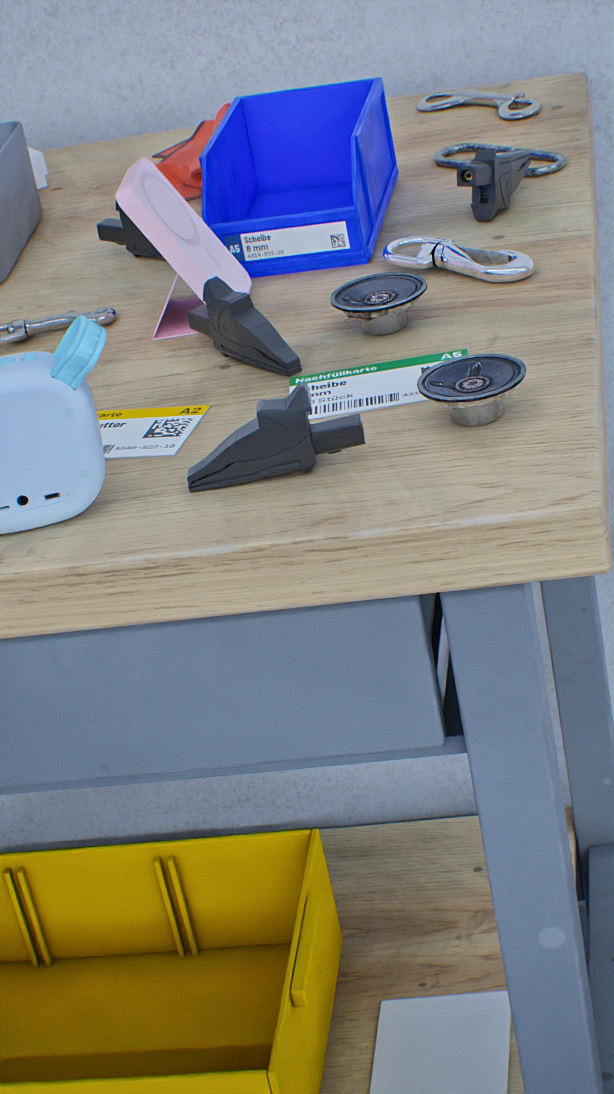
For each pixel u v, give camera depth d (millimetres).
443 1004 1692
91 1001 1771
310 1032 1617
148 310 1330
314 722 1128
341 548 1013
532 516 995
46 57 1713
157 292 1357
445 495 1026
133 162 1635
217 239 1315
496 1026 1656
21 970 1826
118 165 1635
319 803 2034
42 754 1155
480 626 1092
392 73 1692
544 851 1155
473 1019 1669
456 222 1374
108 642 1117
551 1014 1209
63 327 1324
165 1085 1496
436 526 1003
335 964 1748
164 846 1760
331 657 1108
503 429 1081
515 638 1093
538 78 1646
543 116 1552
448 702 1171
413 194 1441
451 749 1144
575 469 1026
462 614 1090
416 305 1255
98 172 1628
